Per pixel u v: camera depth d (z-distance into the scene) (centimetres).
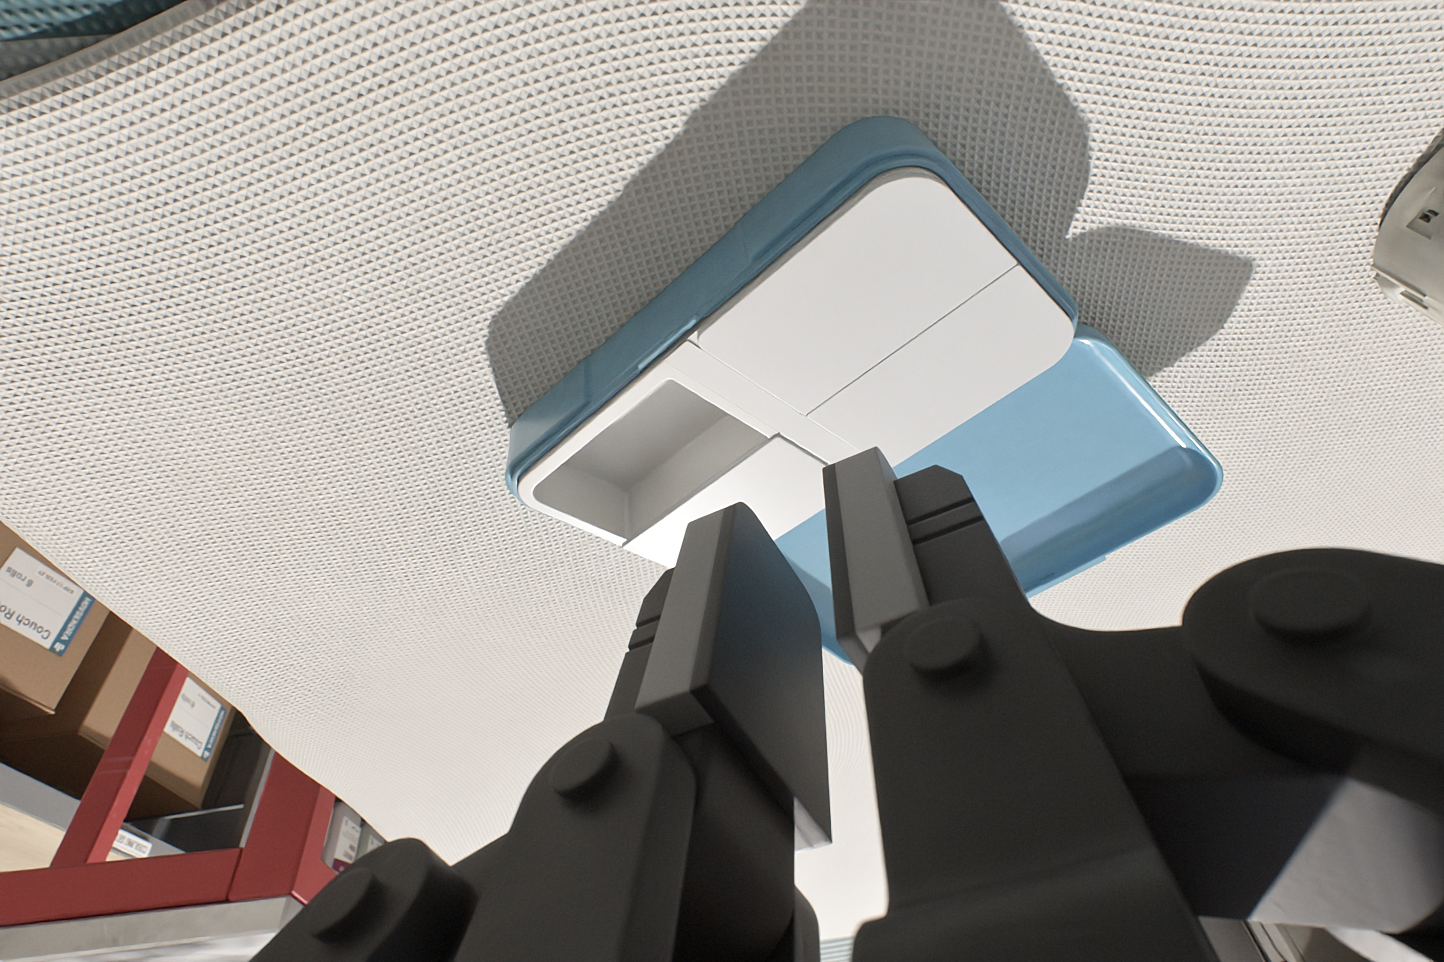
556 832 5.1
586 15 8.6
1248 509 18.2
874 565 6.4
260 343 11.2
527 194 10.1
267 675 17.6
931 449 14.1
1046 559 15.4
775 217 9.9
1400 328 14.2
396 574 15.7
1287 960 174.1
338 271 10.5
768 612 8.2
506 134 9.4
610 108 9.4
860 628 5.7
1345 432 16.4
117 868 35.4
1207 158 11.0
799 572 16.1
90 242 9.7
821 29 9.0
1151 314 13.1
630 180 10.1
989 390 11.8
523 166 9.8
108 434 12.0
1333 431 16.3
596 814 5.1
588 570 16.5
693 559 8.2
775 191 10.3
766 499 13.1
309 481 13.5
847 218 9.3
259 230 9.9
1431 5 9.7
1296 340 14.1
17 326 10.4
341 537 14.7
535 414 12.3
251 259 10.2
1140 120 10.4
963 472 14.4
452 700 20.0
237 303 10.7
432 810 24.7
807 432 12.1
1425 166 11.4
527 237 10.5
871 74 9.5
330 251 10.3
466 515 14.7
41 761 118.6
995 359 11.3
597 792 5.3
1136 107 10.2
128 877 35.2
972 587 6.2
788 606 9.0
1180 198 11.4
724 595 7.3
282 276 10.5
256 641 16.7
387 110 9.0
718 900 5.4
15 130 8.6
